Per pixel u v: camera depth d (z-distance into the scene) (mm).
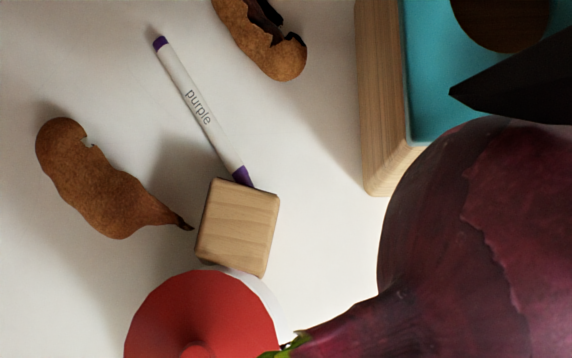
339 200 347
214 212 309
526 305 134
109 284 337
